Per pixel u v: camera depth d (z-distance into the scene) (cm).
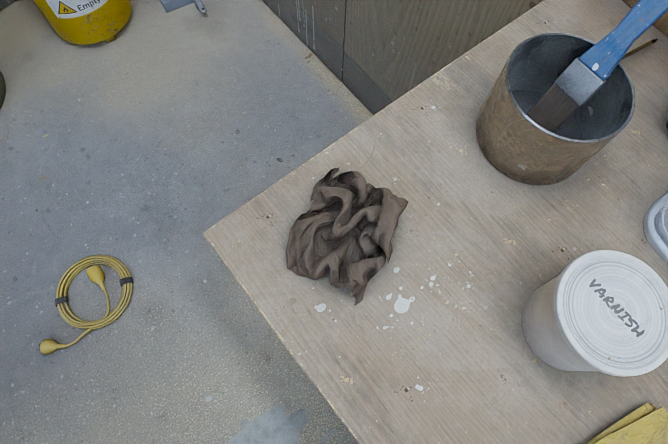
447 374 44.6
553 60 50.6
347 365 44.8
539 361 45.1
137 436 119.8
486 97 55.9
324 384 44.1
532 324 43.5
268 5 169.4
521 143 46.1
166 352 127.5
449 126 54.4
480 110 54.1
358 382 44.2
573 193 51.6
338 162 52.5
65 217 141.1
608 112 48.6
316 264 46.9
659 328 37.0
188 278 135.0
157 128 152.5
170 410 122.2
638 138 54.3
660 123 55.1
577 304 37.7
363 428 42.8
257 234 49.3
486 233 49.8
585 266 38.8
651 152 53.7
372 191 49.2
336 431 121.1
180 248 138.1
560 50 49.0
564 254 49.0
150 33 166.7
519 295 47.4
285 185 51.4
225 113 154.9
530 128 43.7
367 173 52.1
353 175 48.6
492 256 48.9
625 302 37.8
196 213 142.1
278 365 126.8
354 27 129.6
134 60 162.3
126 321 130.3
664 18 58.8
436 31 102.1
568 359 39.7
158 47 164.4
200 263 136.6
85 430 120.0
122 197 143.6
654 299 37.9
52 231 139.4
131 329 129.6
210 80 159.5
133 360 126.6
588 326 37.1
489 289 47.6
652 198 51.5
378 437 42.5
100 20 153.7
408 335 45.9
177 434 120.2
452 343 45.6
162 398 123.3
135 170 147.0
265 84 159.2
